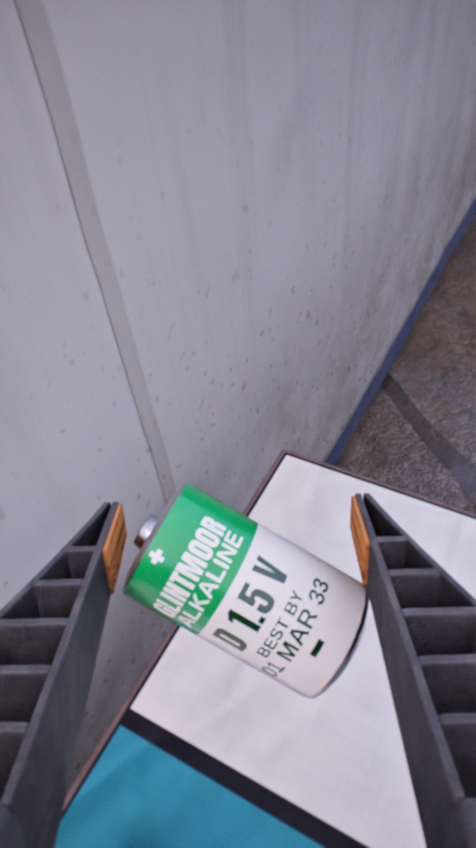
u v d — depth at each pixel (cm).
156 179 52.2
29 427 48.1
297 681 15.3
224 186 61.3
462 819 8.9
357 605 15.4
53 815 11.1
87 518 58.6
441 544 52.7
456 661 11.4
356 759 42.4
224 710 45.5
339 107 79.9
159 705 46.2
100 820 41.5
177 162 53.9
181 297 61.2
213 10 51.2
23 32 36.8
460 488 143.8
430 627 12.8
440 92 121.3
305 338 95.2
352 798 40.9
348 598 15.5
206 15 50.6
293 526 55.5
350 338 116.8
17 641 13.2
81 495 56.6
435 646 13.0
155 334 59.2
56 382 49.1
